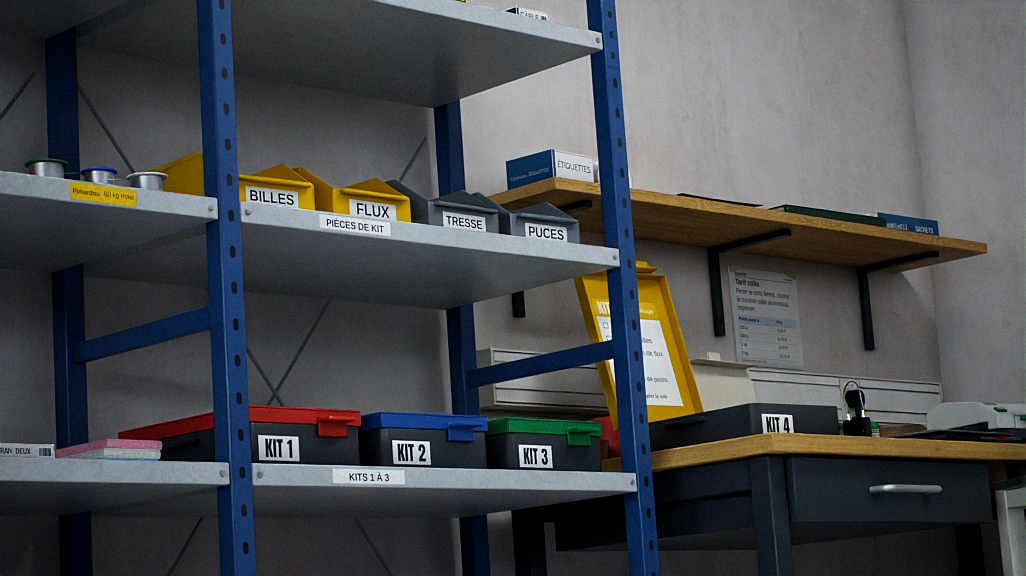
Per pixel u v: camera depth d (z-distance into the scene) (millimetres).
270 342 3593
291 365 3555
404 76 3653
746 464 3435
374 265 3365
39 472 2710
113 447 2881
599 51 3587
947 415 4355
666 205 3974
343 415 3121
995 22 4855
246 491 2920
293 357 3621
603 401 4041
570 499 3505
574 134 4192
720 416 3553
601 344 3547
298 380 3620
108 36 3329
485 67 3632
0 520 3191
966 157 4881
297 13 3279
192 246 3137
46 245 3064
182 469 2858
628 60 4339
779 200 4592
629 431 3471
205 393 3485
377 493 3173
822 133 4738
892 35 4988
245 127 3639
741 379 4139
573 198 3864
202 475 2878
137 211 2893
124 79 3486
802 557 4434
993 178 4826
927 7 4990
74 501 2987
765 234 4294
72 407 3208
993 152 4831
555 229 3505
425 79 3680
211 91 3010
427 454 3216
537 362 3649
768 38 4666
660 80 4396
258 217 3021
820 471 3456
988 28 4867
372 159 3821
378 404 3730
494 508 3581
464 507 3521
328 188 3203
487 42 3492
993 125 4837
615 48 3597
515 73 3680
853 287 4715
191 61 3487
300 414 3066
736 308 4425
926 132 4964
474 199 3462
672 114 4403
